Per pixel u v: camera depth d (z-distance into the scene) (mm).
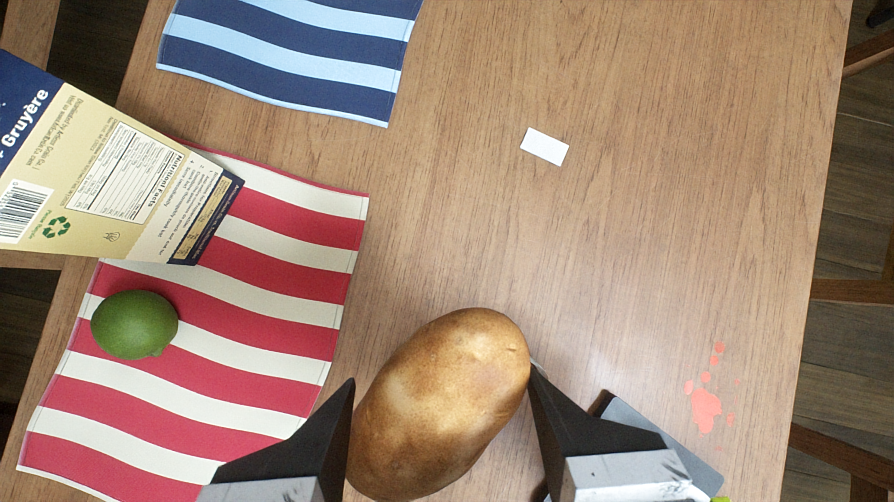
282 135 440
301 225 431
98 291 415
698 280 446
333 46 449
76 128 239
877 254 1191
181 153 324
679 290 444
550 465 157
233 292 422
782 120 466
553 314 436
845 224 1195
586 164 452
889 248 563
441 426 169
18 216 232
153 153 298
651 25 469
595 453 139
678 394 434
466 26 460
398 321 429
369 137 444
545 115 455
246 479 136
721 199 455
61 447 402
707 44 470
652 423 415
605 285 441
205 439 409
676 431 431
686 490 130
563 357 433
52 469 399
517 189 446
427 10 459
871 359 1163
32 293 1083
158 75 440
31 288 1084
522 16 464
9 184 221
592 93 459
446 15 460
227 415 411
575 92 458
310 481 132
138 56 441
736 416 435
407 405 172
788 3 479
